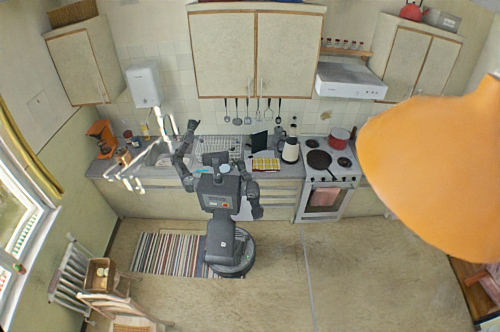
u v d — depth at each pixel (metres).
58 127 1.552
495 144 0.227
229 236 1.595
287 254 2.332
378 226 2.567
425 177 0.268
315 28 1.380
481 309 1.611
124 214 2.584
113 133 2.140
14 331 0.815
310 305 1.924
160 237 2.425
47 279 1.279
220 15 1.315
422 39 1.373
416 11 1.300
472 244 0.220
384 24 1.482
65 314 1.373
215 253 1.613
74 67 1.459
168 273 2.119
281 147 2.254
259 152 2.190
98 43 1.437
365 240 2.433
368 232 2.511
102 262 1.692
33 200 1.305
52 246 1.407
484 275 1.642
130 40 1.663
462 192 0.232
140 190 2.141
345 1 1.501
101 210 2.170
